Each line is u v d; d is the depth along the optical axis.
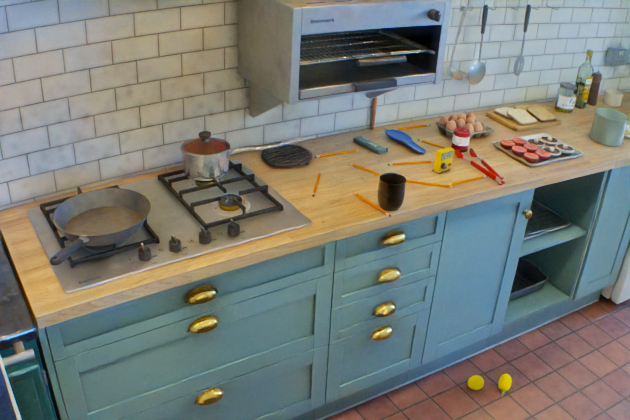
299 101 2.034
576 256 3.080
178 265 1.830
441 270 2.490
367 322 2.417
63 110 1.966
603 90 3.402
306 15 1.863
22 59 1.803
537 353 3.107
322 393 2.495
